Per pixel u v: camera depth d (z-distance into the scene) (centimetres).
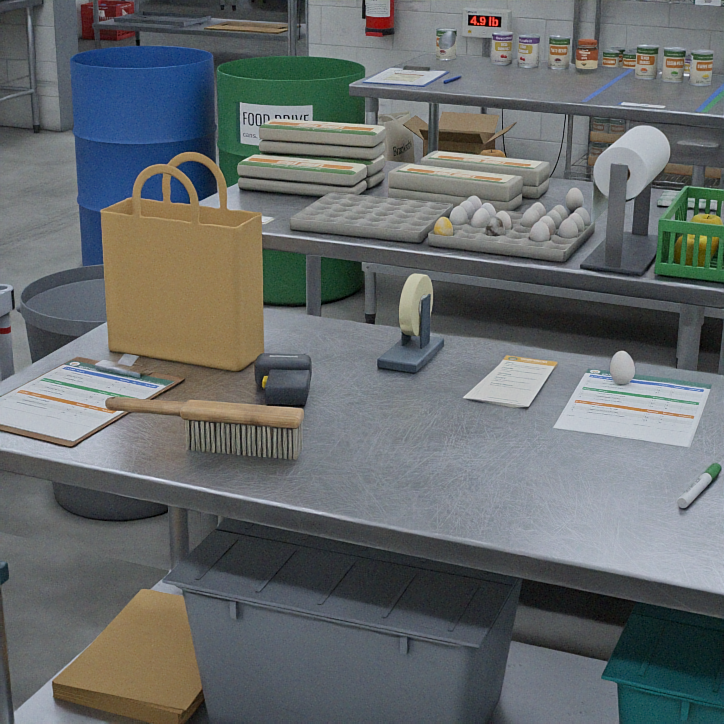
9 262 597.7
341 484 208.5
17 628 330.2
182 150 554.5
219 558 245.3
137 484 211.3
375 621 226.8
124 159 549.9
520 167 347.2
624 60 677.0
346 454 218.2
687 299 285.5
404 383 245.4
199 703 258.2
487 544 191.8
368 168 351.7
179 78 544.4
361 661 232.5
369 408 235.1
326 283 544.9
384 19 724.6
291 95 515.6
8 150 794.9
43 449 219.1
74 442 220.9
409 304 250.3
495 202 333.0
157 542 370.0
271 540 252.4
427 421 230.2
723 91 485.3
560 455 218.3
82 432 224.0
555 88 487.0
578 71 519.8
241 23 1086.2
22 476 405.9
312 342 264.0
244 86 519.4
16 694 305.4
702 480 206.7
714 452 219.6
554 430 227.2
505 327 526.0
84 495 378.5
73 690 258.8
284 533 254.3
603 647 324.5
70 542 369.5
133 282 252.1
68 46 832.7
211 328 248.9
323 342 264.0
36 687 308.0
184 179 241.1
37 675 312.3
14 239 629.7
